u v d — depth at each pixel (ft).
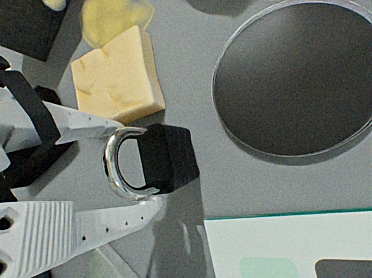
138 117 0.623
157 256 0.605
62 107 0.274
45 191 0.861
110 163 0.283
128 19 0.655
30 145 0.259
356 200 0.397
